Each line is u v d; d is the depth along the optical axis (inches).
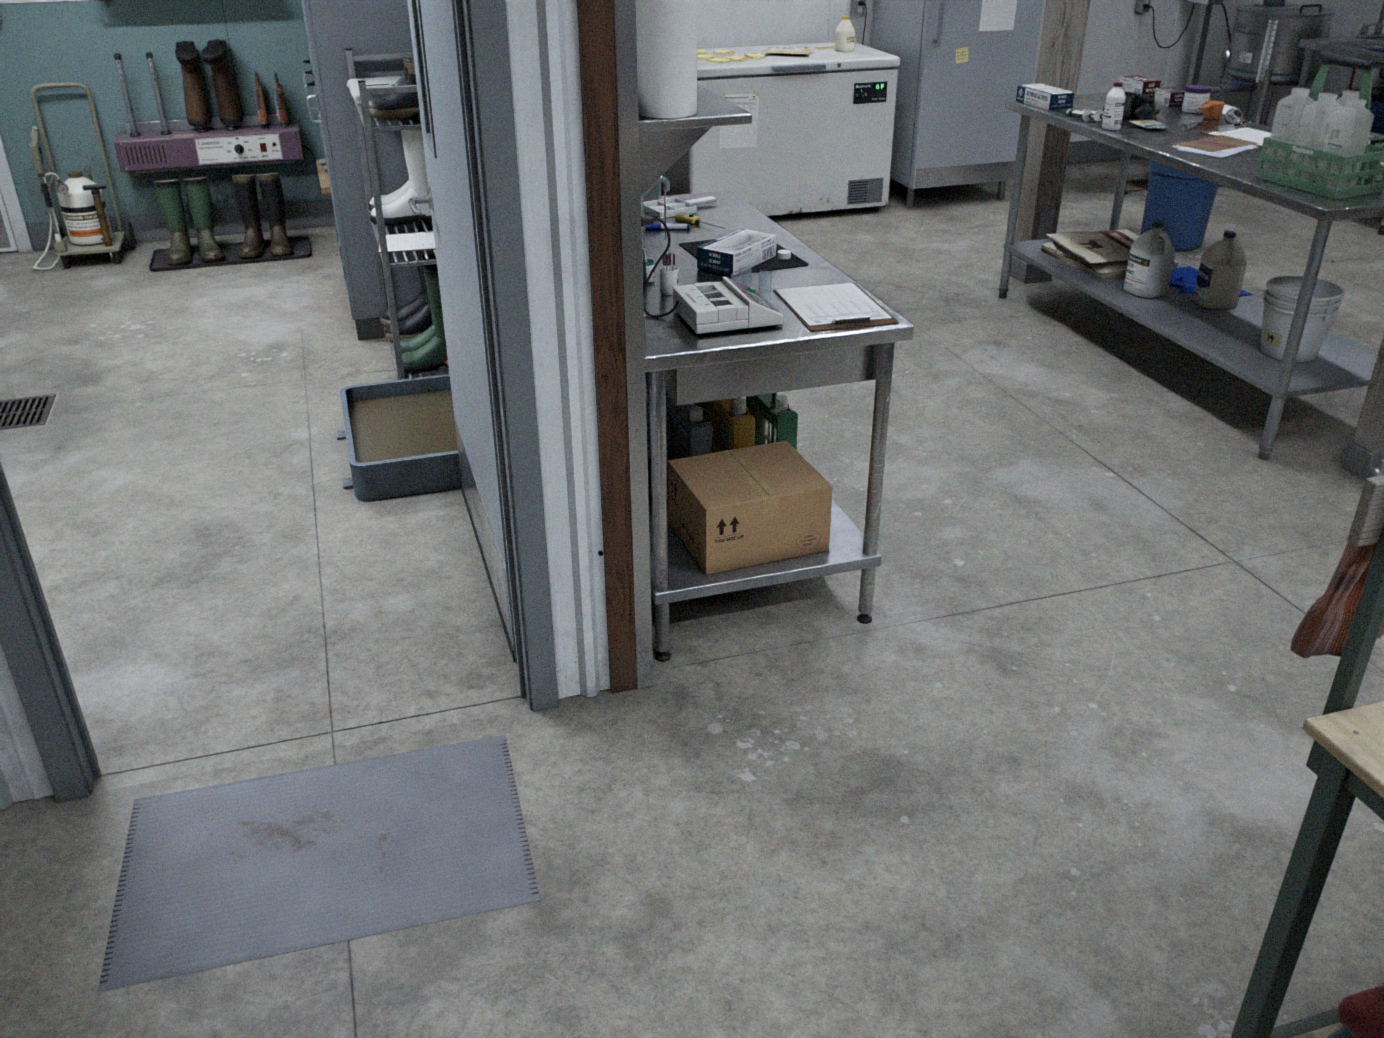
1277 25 280.31
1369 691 121.18
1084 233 216.51
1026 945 93.48
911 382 190.75
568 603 115.41
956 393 186.89
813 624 131.91
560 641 117.17
